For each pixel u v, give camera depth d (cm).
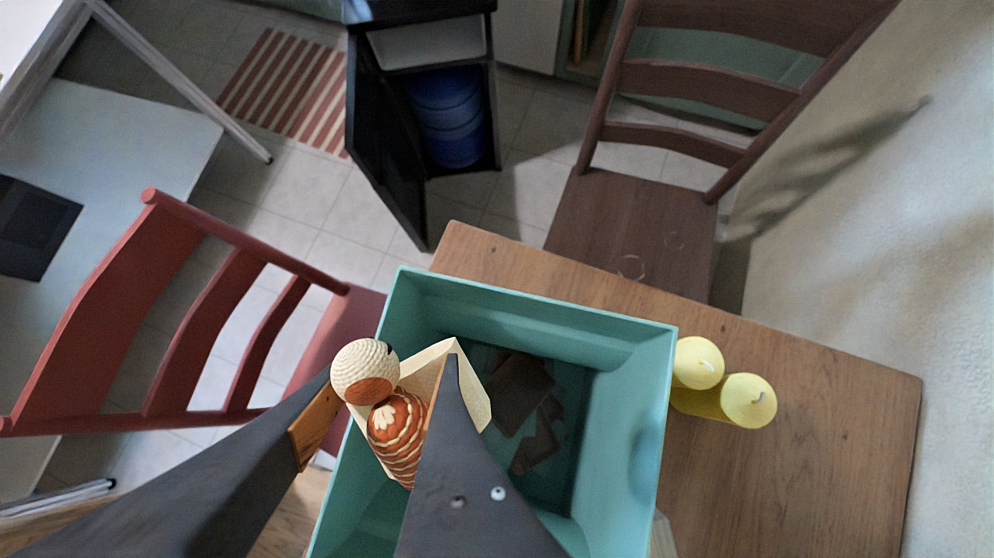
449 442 8.3
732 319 54.0
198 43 174.7
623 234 89.6
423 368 12.3
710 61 114.2
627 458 28.5
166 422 59.3
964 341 48.8
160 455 129.7
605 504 31.3
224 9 178.7
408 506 6.8
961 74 63.3
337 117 158.3
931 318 53.9
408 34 97.3
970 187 55.1
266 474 8.1
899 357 56.4
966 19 66.3
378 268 140.5
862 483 47.8
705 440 50.4
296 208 149.4
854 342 65.1
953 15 69.4
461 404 9.7
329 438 83.2
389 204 99.2
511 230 140.1
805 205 93.2
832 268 76.5
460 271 58.8
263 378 133.6
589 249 89.3
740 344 53.0
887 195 69.5
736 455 49.7
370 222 145.4
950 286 52.9
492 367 49.2
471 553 5.8
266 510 8.1
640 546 22.8
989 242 50.1
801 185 98.1
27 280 120.5
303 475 81.8
